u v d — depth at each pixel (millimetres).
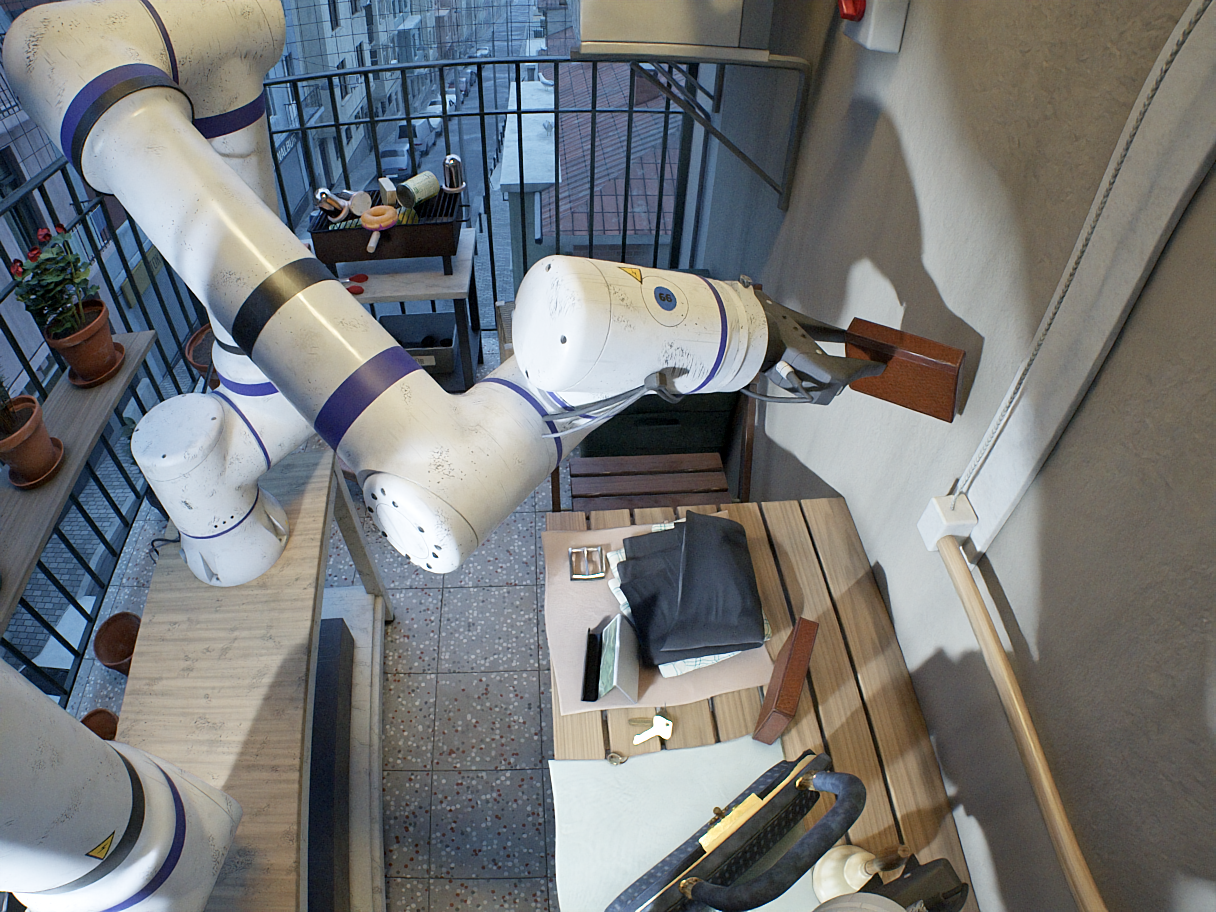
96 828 392
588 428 588
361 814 1193
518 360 508
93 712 1307
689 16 874
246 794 797
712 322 509
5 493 1132
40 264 1201
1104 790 444
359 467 499
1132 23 388
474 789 1384
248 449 961
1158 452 413
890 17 699
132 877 442
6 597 961
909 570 827
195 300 2179
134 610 1642
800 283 1177
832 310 1046
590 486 1424
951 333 712
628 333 467
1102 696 462
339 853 1077
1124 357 446
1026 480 574
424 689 1552
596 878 644
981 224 630
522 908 1200
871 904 366
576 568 934
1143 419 428
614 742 759
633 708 790
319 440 2133
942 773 713
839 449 1047
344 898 1038
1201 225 357
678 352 497
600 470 1457
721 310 516
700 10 867
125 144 474
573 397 538
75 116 459
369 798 1221
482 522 502
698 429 1633
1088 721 475
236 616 998
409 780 1389
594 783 722
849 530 985
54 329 1242
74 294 1334
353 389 486
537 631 1677
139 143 475
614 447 1657
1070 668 508
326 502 1176
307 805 836
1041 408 546
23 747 319
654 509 1011
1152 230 390
